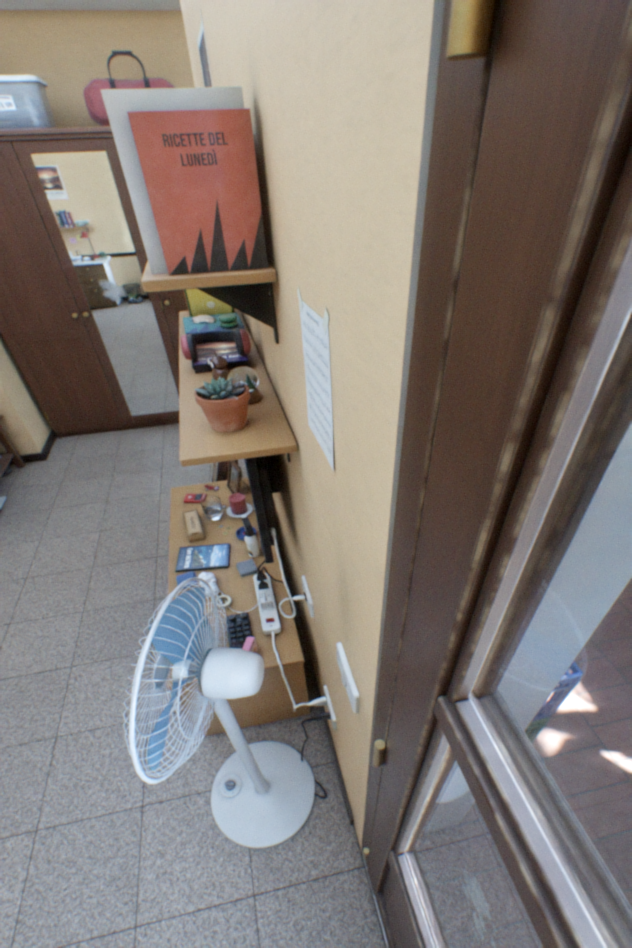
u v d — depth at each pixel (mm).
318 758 1619
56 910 1311
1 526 2743
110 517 2777
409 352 290
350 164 312
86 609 2203
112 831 1462
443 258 225
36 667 1955
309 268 493
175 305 3125
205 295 1499
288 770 1566
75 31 2579
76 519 2773
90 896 1333
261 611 1552
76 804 1528
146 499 2915
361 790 1044
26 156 2462
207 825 1466
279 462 1404
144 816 1493
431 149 216
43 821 1491
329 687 1309
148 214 644
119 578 2362
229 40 699
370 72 254
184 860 1395
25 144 2430
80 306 3005
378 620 516
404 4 207
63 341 3135
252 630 1531
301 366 668
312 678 1841
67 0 2386
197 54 1283
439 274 232
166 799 1531
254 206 645
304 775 1558
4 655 2009
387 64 234
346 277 373
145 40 2656
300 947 1232
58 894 1339
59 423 3522
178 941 1250
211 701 965
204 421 960
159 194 614
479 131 182
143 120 562
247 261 691
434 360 257
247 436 901
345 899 1308
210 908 1303
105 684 1880
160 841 1436
